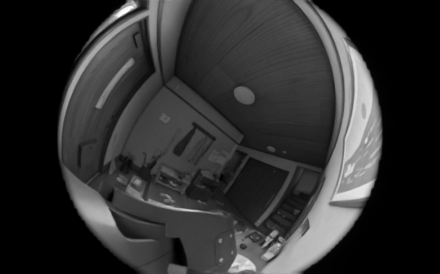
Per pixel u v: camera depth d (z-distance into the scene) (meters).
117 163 1.145
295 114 0.945
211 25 0.461
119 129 0.931
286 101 0.893
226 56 0.811
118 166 1.115
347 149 0.120
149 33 0.289
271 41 0.406
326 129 0.664
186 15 0.332
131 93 0.824
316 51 0.209
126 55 0.319
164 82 1.580
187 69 1.380
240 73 0.960
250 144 3.426
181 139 2.032
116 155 1.104
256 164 3.191
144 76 0.869
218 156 2.532
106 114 0.521
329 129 0.618
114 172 0.897
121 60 0.309
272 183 2.259
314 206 0.332
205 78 1.414
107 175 0.680
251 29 0.384
